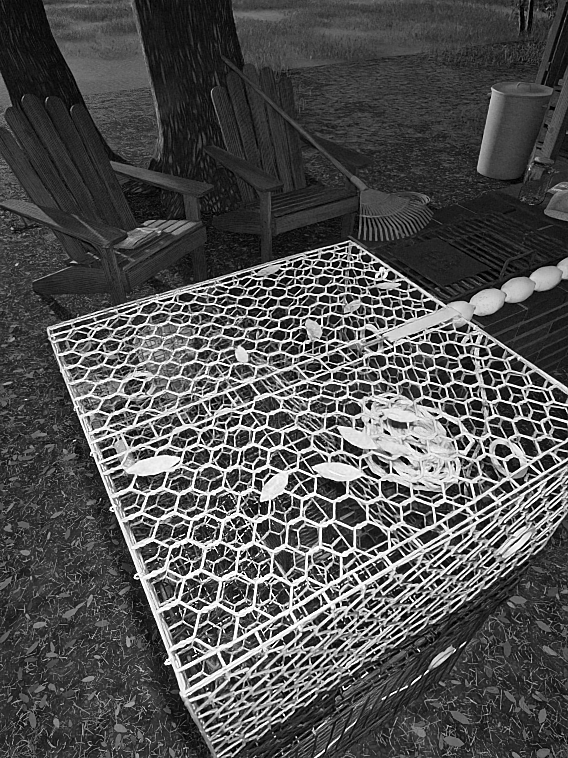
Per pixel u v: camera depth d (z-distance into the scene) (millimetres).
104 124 5105
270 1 13398
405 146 4554
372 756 1194
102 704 1276
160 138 3487
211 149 2842
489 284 1808
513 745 1210
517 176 3947
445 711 1263
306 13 11558
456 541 1068
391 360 1825
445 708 1267
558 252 1994
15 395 2119
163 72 3171
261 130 2885
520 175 3968
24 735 1227
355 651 638
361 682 857
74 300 2670
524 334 1851
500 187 3820
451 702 1277
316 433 623
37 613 1446
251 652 439
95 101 5793
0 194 3755
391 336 780
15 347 2364
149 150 4499
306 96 5946
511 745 1210
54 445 1918
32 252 3069
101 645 1381
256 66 7152
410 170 4100
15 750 1204
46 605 1463
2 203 2285
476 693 1292
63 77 3844
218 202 3502
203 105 3274
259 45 8520
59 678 1320
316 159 4301
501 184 3871
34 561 1565
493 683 1309
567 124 3227
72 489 1767
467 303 1615
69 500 1733
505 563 749
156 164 3681
